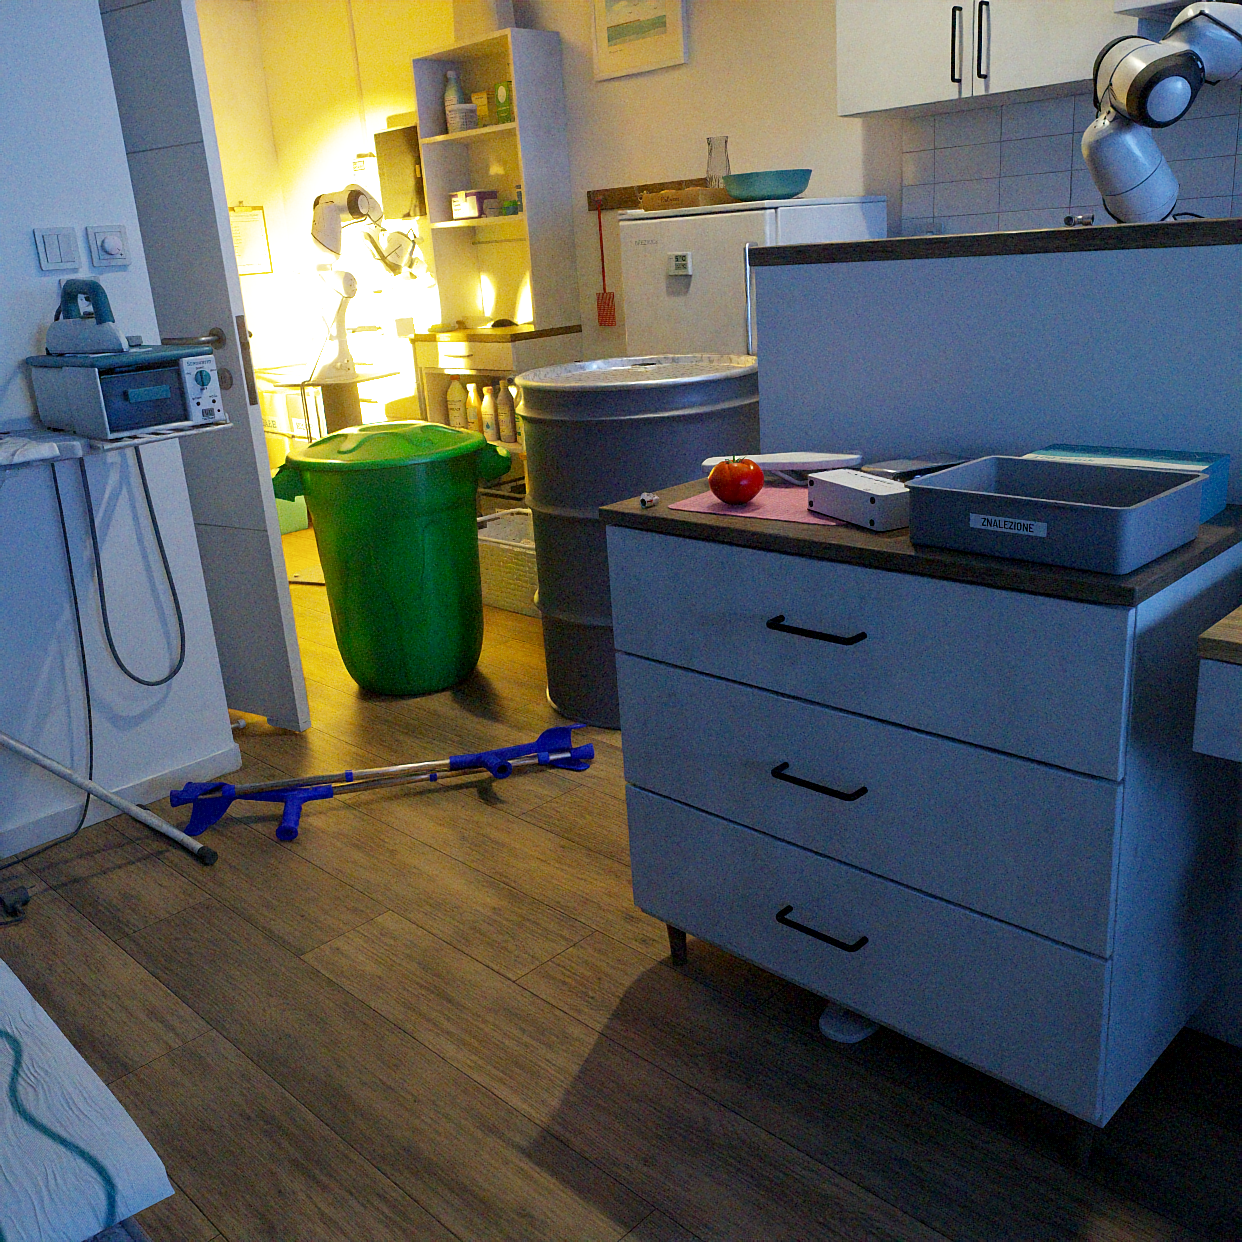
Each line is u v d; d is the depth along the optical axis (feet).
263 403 18.669
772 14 11.810
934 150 10.970
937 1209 4.831
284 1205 5.096
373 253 15.375
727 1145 5.251
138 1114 5.712
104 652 8.654
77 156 7.955
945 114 10.800
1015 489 5.018
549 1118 5.491
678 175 13.175
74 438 7.130
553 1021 6.174
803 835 5.409
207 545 10.072
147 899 7.671
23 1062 3.164
